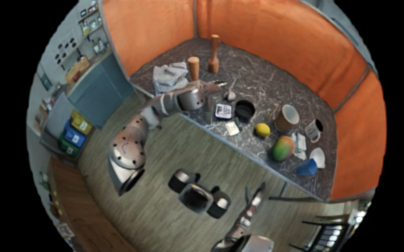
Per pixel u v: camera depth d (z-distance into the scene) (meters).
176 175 0.526
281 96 0.635
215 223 0.950
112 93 1.299
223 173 1.199
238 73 0.707
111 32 0.357
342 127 0.461
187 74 0.690
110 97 1.298
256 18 0.558
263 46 0.743
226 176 1.184
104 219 0.636
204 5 0.644
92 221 0.445
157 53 0.809
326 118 0.583
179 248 0.779
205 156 1.280
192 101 0.269
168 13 0.574
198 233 0.890
